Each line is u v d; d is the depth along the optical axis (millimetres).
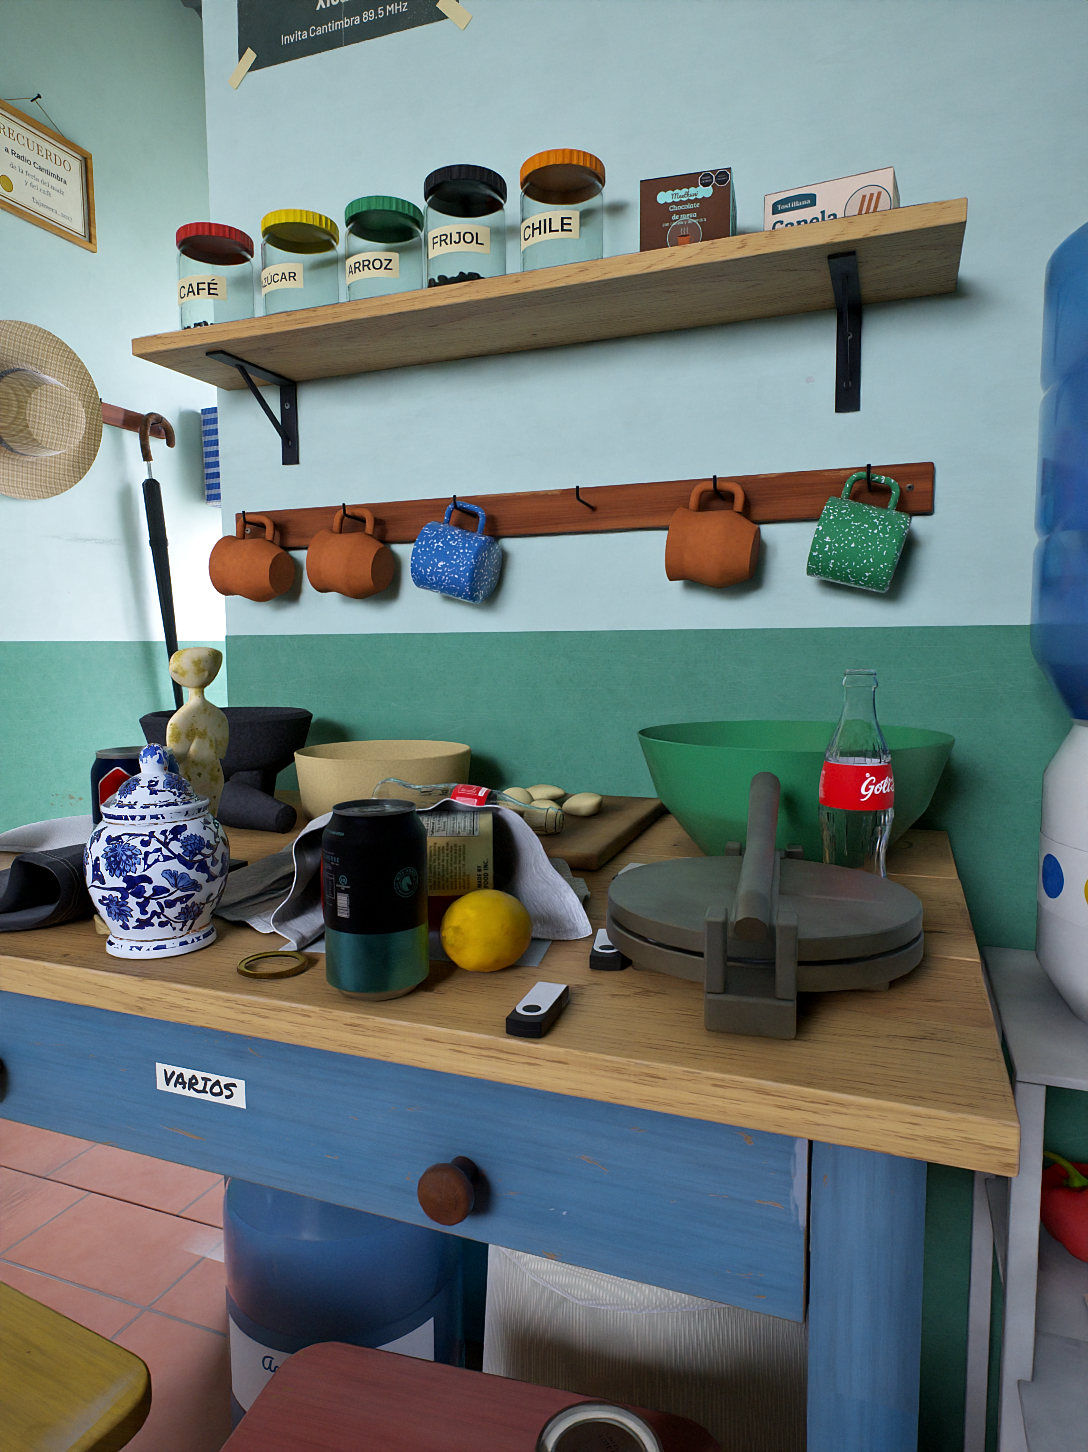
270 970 554
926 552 946
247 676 1276
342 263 1166
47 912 657
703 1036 456
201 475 2637
